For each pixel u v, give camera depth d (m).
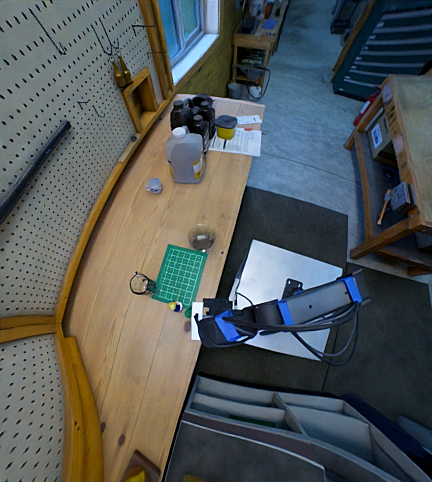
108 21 0.520
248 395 1.217
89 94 0.534
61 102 0.456
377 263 1.811
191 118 0.838
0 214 0.382
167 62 0.961
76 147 0.575
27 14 0.372
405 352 1.479
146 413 0.608
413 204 0.999
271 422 0.909
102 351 0.694
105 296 0.777
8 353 0.441
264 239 1.914
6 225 0.407
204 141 0.921
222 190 0.937
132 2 0.584
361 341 1.542
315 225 1.958
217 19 1.452
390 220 1.594
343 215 1.996
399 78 1.489
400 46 2.186
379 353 1.487
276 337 0.743
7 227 0.410
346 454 0.669
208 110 0.867
